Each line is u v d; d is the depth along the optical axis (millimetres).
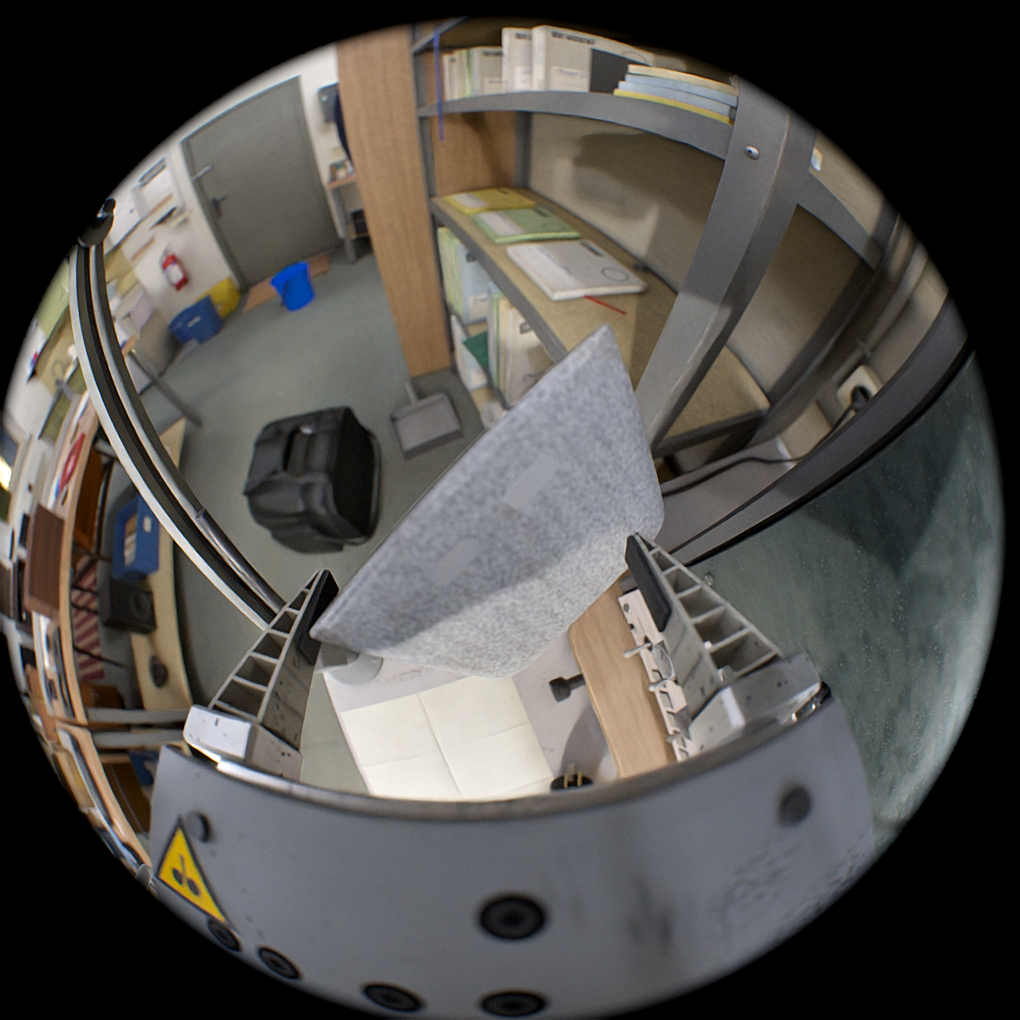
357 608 74
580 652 279
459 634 93
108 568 1119
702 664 63
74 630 911
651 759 242
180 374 1620
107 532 1203
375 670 301
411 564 75
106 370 64
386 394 1402
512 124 463
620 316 441
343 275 1818
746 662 67
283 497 870
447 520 74
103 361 60
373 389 1415
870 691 50
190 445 1372
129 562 903
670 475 739
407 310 1082
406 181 598
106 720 321
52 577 269
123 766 459
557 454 78
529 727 287
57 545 317
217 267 1528
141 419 97
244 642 1047
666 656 173
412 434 1322
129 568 823
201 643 1031
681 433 370
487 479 73
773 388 382
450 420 1341
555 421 73
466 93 241
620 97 74
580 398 73
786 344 321
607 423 80
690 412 380
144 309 1165
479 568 84
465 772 271
